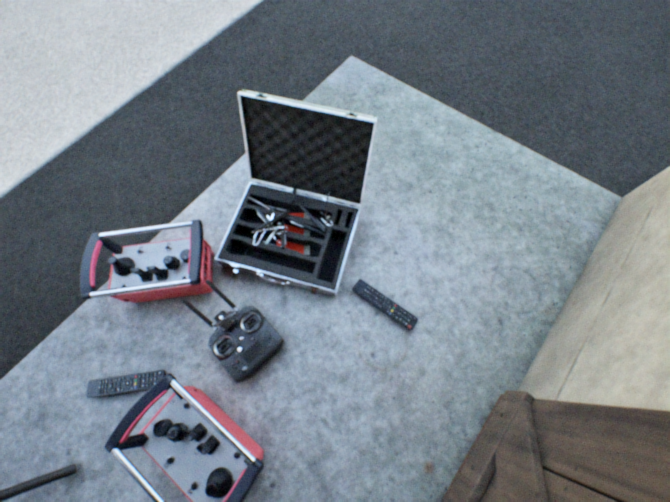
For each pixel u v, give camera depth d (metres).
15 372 0.977
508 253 1.079
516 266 1.061
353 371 0.953
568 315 0.938
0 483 0.870
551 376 0.812
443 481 0.845
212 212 1.168
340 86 1.385
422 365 0.954
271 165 1.085
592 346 0.743
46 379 0.967
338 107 1.341
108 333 1.014
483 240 1.099
